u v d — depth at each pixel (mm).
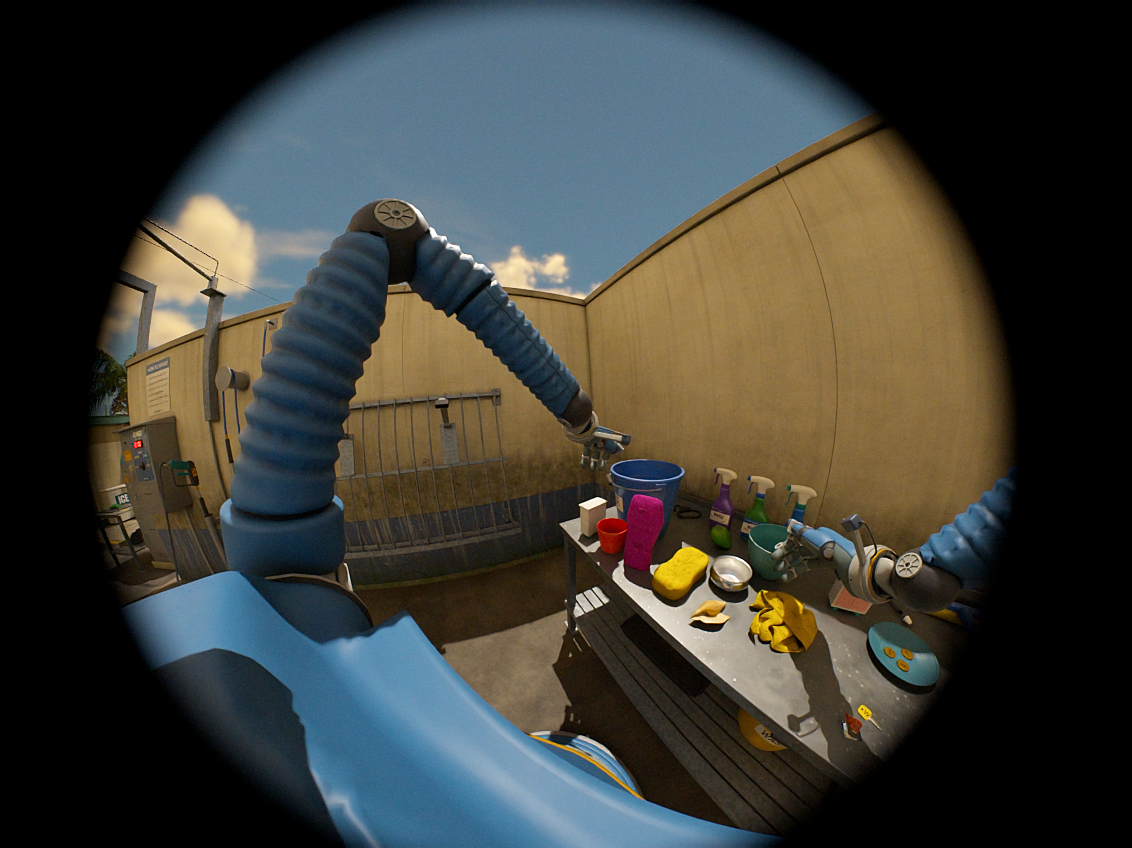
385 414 1102
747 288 517
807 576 299
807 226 232
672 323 892
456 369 1257
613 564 581
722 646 243
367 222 106
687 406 907
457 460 1188
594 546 686
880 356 185
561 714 474
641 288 1013
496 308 241
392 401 1082
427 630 867
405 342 1095
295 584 80
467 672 654
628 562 563
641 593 448
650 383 1108
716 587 400
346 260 104
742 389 644
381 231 118
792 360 444
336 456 149
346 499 1023
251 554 61
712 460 807
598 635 706
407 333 1090
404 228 129
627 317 1173
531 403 1494
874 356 201
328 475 140
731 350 654
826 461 373
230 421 551
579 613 843
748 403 629
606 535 617
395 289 986
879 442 216
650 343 1053
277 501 87
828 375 343
